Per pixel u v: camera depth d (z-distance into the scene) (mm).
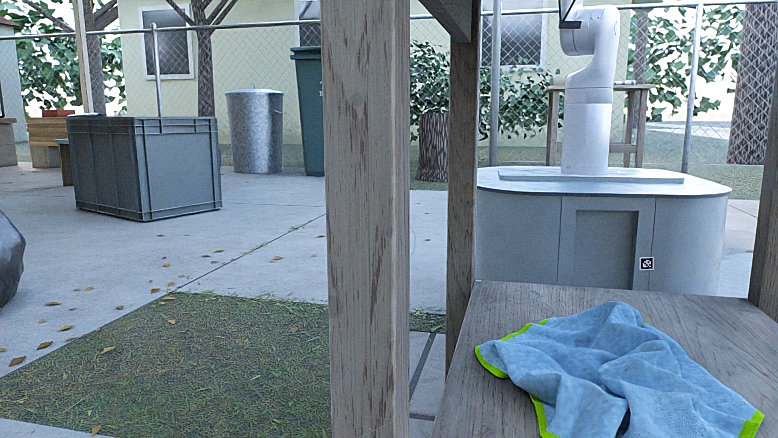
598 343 550
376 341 294
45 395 830
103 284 1377
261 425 749
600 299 736
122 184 2226
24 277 1439
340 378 304
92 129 2305
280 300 1246
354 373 301
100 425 749
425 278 1416
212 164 2396
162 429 740
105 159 2278
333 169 282
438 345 1006
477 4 720
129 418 767
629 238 918
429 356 961
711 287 924
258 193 2973
